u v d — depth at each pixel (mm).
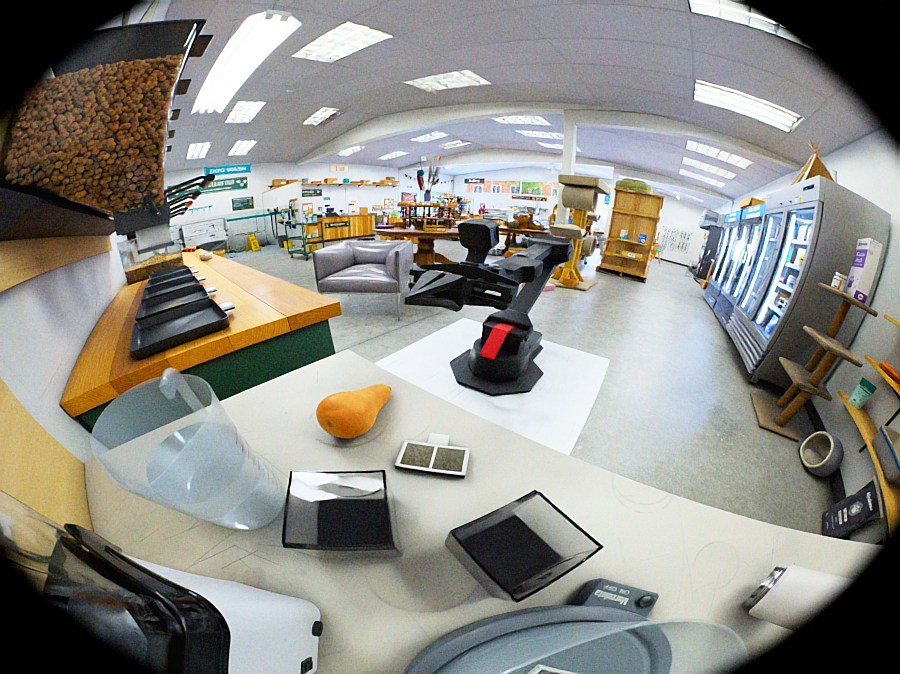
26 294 133
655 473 905
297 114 3736
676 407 1316
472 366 629
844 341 691
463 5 580
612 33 590
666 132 2088
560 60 1352
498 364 576
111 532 89
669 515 181
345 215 7965
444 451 284
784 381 1178
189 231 5950
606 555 154
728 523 141
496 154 7778
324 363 455
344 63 1767
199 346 384
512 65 1706
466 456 277
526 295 625
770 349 1243
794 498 449
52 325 216
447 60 1758
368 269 2252
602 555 155
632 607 80
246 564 130
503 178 11597
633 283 4263
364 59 1702
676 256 8635
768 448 839
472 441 311
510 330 579
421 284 315
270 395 366
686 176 4310
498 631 78
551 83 2021
